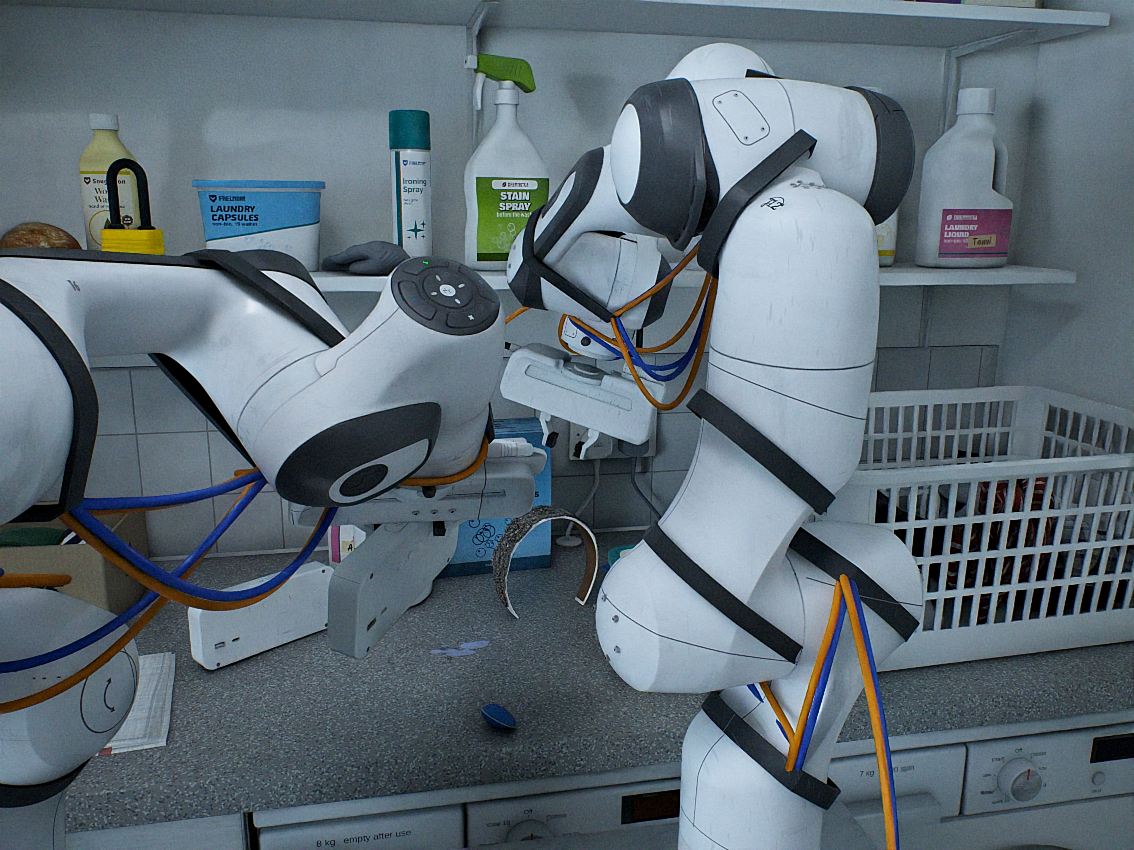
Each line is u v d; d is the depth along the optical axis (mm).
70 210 1338
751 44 1485
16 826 591
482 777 978
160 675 1102
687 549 645
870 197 668
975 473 1069
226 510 1470
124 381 1397
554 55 1427
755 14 1283
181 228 1373
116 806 904
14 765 552
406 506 774
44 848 623
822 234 584
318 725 1014
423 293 579
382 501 763
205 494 531
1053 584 1157
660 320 1556
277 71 1353
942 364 1674
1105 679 1128
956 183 1417
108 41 1301
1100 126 1460
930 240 1450
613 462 1586
